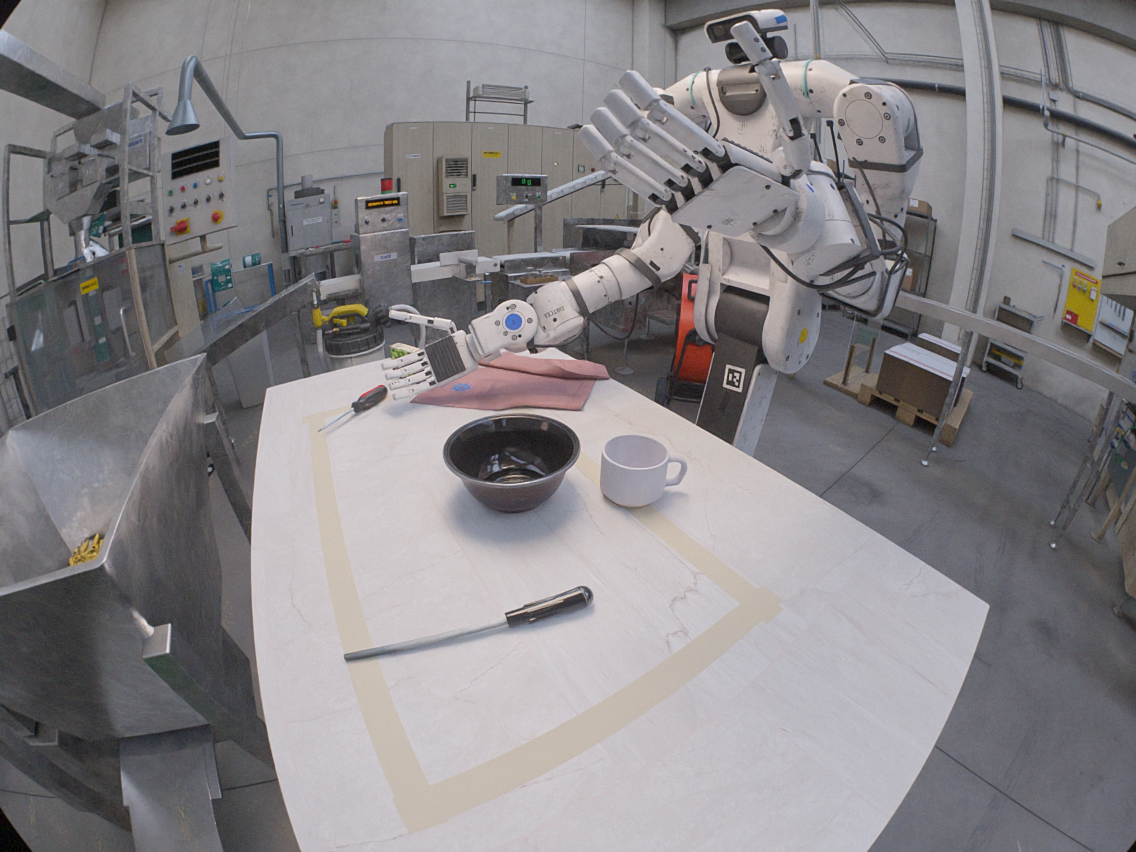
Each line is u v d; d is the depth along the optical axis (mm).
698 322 839
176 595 334
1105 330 2217
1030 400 3039
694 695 312
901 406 2407
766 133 557
